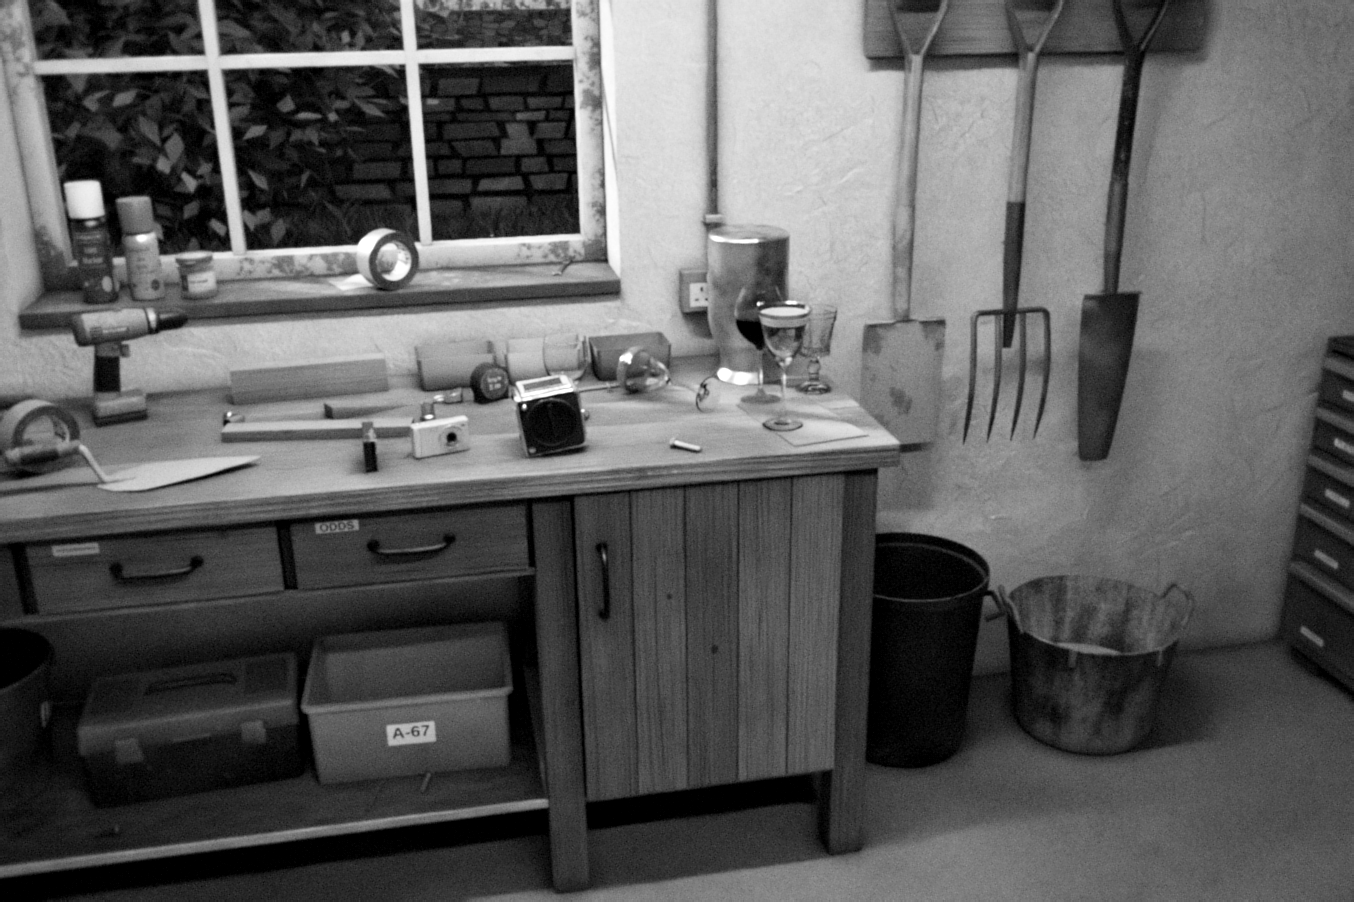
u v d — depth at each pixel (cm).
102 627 275.3
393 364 267.9
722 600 231.1
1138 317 298.3
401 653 269.9
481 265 284.3
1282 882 248.7
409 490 210.3
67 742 262.0
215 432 235.7
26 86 254.2
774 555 230.0
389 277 263.9
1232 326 304.1
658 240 269.8
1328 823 265.7
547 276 272.7
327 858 260.0
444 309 266.0
